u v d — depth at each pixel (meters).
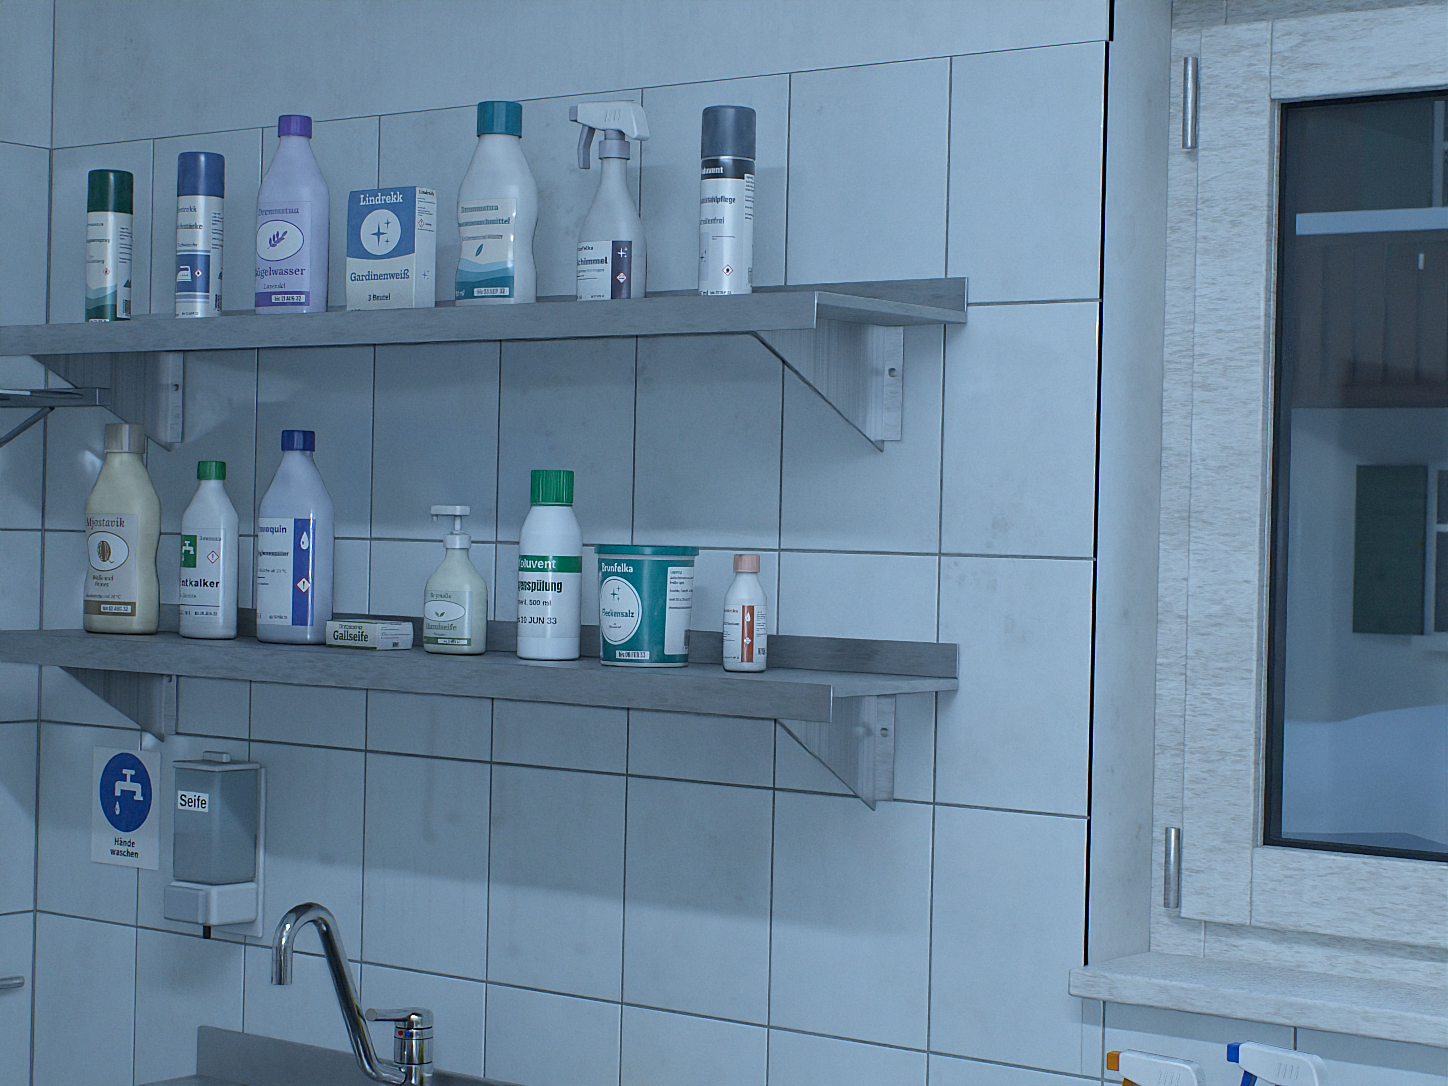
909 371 2.851
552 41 3.156
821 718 2.641
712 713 2.722
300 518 3.225
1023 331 2.768
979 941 2.793
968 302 2.808
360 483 3.335
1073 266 2.734
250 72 3.462
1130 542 2.776
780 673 2.826
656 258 3.058
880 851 2.867
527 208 3.010
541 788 3.153
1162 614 2.816
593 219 2.926
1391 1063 2.522
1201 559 2.767
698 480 3.019
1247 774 2.734
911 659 2.840
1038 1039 2.749
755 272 2.974
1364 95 2.690
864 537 2.884
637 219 2.919
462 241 3.049
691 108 3.030
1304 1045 2.574
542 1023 3.149
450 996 3.237
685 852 3.025
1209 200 2.766
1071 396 2.733
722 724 2.995
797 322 2.614
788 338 2.733
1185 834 2.775
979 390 2.799
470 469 3.225
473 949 3.215
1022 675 2.765
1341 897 2.672
